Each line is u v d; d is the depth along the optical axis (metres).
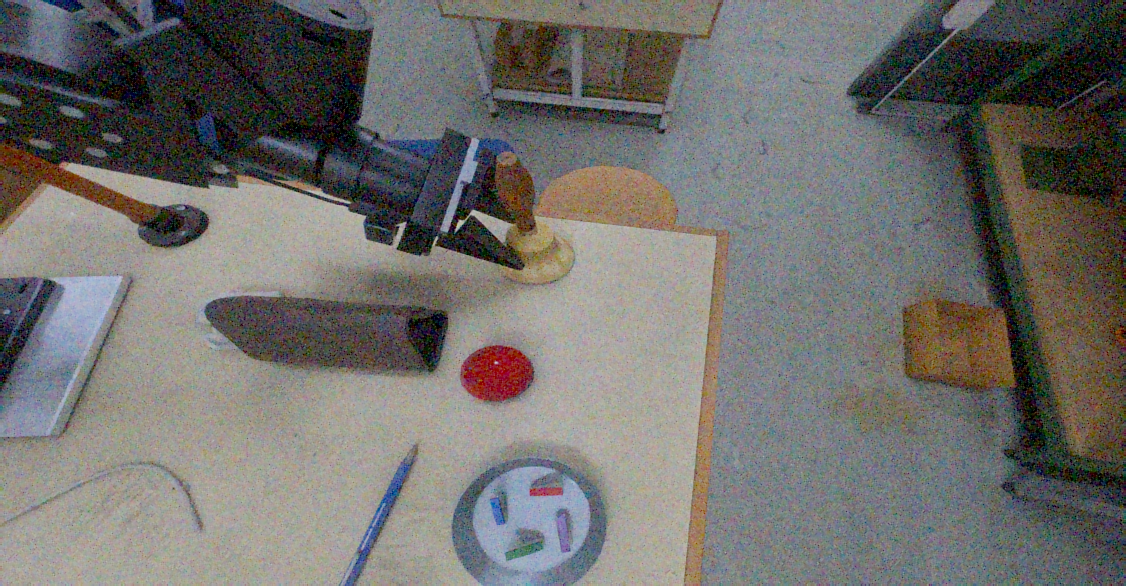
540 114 1.611
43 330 0.322
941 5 1.254
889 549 0.992
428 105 1.636
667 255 0.358
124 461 0.290
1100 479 1.053
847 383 1.160
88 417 0.303
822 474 1.062
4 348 0.306
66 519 0.275
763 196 1.437
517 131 1.574
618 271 0.352
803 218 1.397
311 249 0.363
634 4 1.019
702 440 0.294
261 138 0.184
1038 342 1.062
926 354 1.116
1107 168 1.270
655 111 1.453
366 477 0.285
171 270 0.355
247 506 0.278
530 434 0.296
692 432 0.296
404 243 0.249
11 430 0.290
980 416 1.120
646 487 0.281
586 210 0.789
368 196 0.222
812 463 1.073
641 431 0.297
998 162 1.295
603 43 1.502
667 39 1.543
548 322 0.332
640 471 0.285
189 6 0.124
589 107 1.480
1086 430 0.947
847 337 1.218
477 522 0.272
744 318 1.245
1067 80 1.439
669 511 0.275
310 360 0.290
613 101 1.441
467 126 1.587
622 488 0.281
